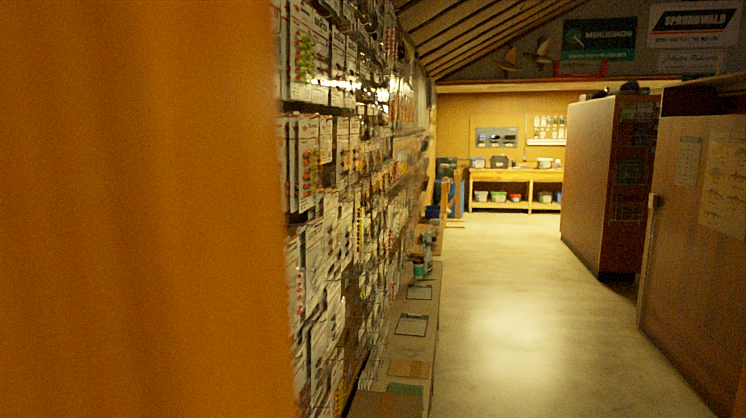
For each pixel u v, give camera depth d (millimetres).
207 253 143
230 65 155
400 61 2604
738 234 2289
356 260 1437
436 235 3756
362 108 1367
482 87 7317
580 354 3148
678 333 2887
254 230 177
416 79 3890
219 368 152
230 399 160
